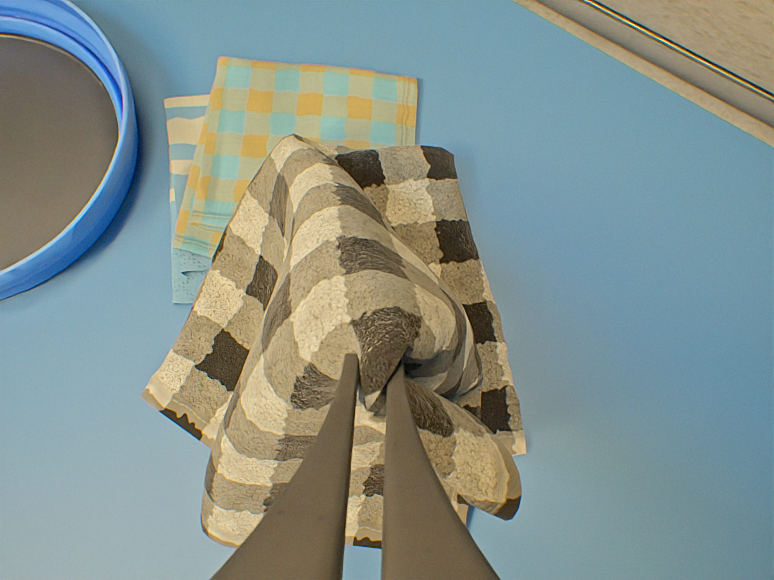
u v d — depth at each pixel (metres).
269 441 0.219
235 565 0.120
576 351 0.315
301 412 0.200
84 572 0.280
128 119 0.311
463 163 0.345
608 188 0.342
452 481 0.189
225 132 0.337
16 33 0.357
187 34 0.366
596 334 0.318
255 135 0.337
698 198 0.342
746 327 0.321
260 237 0.300
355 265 0.193
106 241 0.327
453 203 0.317
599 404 0.307
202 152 0.334
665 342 0.317
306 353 0.183
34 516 0.287
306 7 0.373
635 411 0.307
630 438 0.303
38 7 0.346
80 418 0.300
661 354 0.316
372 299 0.176
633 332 0.319
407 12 0.374
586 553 0.287
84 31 0.342
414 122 0.347
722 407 0.308
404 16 0.373
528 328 0.318
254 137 0.337
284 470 0.240
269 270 0.299
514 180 0.343
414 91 0.351
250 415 0.214
